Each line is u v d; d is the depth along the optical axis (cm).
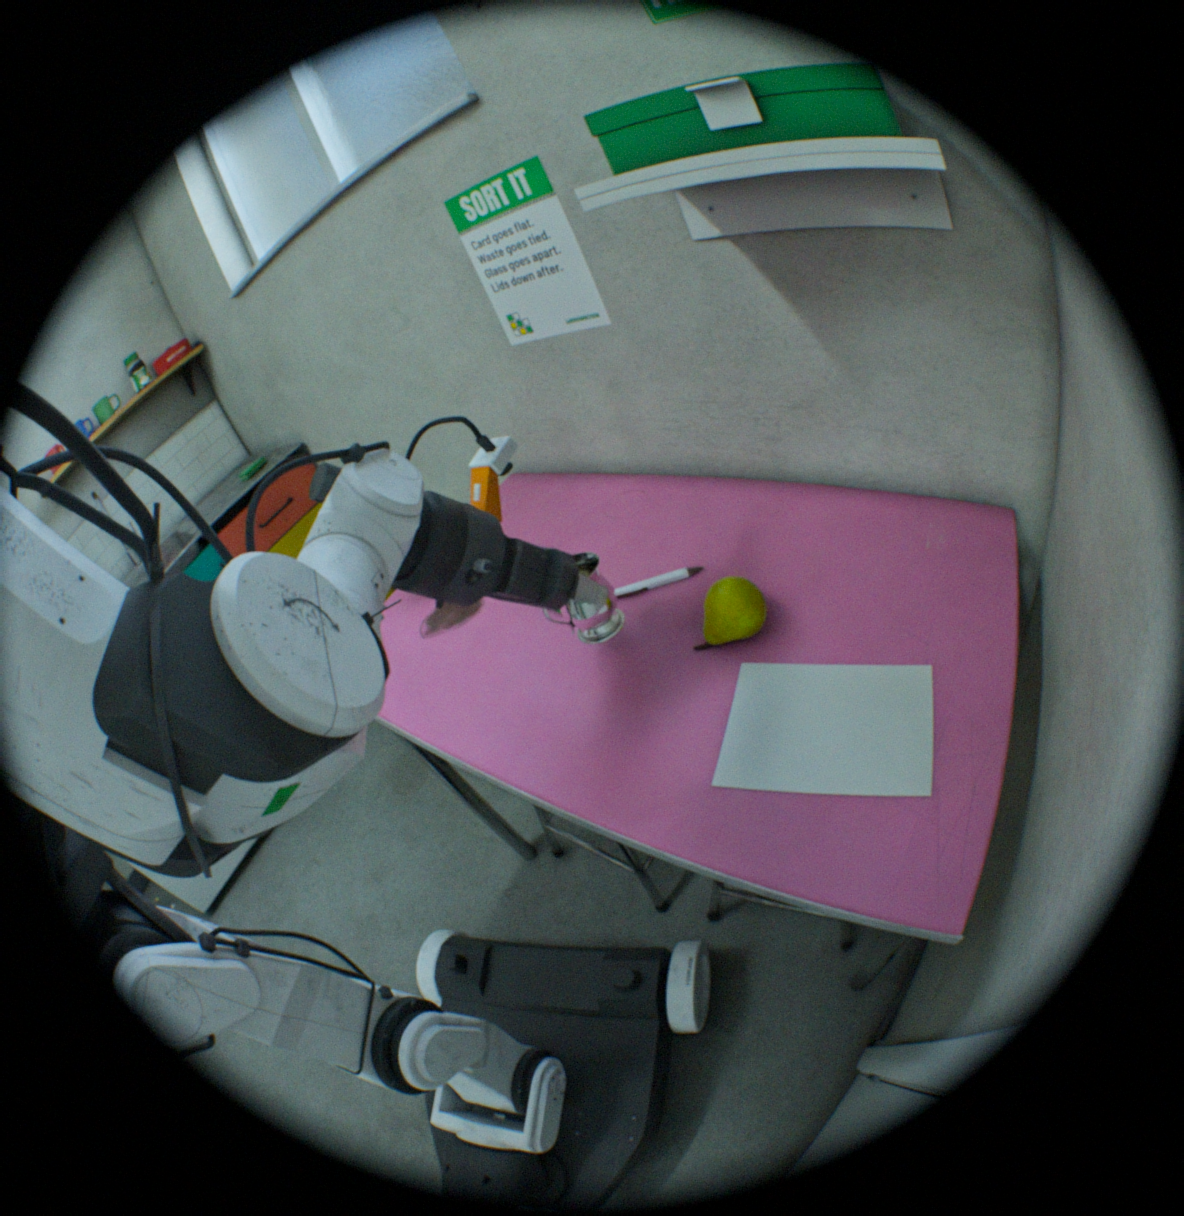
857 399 64.2
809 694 53.0
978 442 56.8
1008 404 50.2
